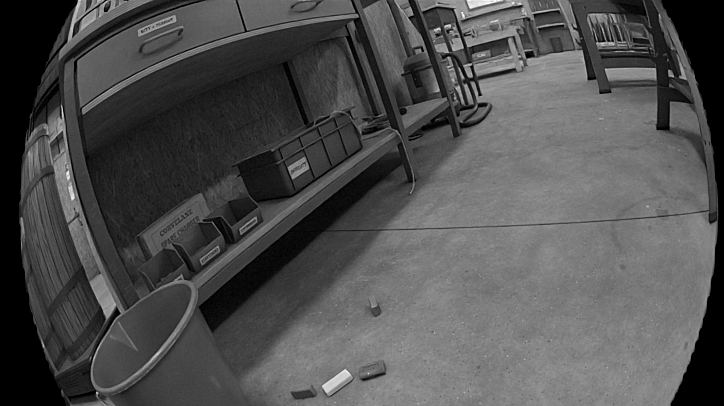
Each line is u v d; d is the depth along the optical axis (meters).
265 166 0.947
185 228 0.883
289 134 1.268
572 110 1.423
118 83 0.478
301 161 0.973
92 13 0.469
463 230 0.865
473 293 0.630
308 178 0.992
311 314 0.788
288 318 0.807
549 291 0.529
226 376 0.433
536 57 4.914
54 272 0.559
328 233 1.221
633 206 0.575
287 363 0.645
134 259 0.929
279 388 0.579
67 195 3.080
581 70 2.462
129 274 0.904
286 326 0.777
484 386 0.424
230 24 0.709
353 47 1.849
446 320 0.596
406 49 2.318
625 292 0.406
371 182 1.585
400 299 0.713
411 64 2.002
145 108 0.768
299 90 1.511
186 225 0.887
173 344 0.330
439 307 0.638
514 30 3.240
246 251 0.755
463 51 5.762
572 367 0.363
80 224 3.054
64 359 0.590
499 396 0.394
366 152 1.130
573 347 0.393
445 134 1.891
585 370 0.342
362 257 0.956
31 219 0.431
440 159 1.495
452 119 1.717
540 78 2.652
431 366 0.509
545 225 0.714
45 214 0.541
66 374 0.497
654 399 0.181
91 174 0.775
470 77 4.706
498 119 1.770
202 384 0.362
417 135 2.140
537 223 0.737
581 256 0.557
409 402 0.457
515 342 0.471
